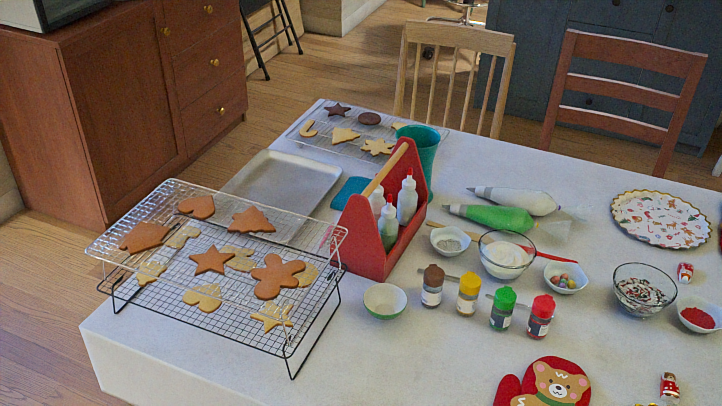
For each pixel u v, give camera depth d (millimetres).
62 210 2593
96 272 2395
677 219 1510
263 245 1395
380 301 1257
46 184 2536
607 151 3190
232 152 3090
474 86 3734
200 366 1129
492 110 3492
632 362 1162
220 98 3021
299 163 1648
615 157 3147
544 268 1360
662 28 2883
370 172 1635
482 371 1136
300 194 1549
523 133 3311
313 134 1728
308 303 1136
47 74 2162
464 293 1201
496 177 1632
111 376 1259
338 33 4261
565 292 1268
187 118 2818
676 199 1562
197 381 1126
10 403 1930
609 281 1333
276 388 1096
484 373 1133
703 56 1818
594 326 1230
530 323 1183
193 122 2869
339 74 3814
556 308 1266
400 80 2288
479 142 1769
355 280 1315
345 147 1729
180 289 1158
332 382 1109
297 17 4184
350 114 1877
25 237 2545
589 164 1694
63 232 2576
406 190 1397
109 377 1265
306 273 1187
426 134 1500
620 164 3097
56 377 2010
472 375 1129
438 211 1511
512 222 1416
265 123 3323
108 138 2399
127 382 1244
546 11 3058
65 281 2353
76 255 2468
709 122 3027
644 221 1500
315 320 1223
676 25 2860
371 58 4011
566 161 1702
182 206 1194
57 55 2091
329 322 1220
